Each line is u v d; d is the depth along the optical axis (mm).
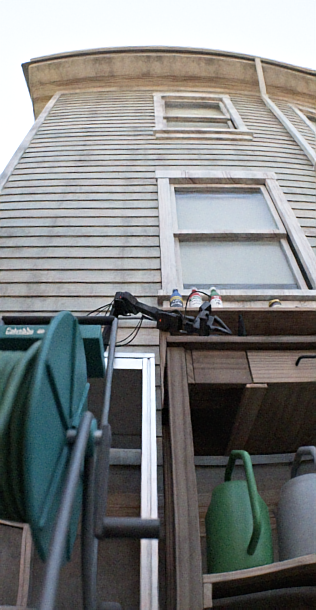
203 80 4872
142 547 740
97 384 1174
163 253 2287
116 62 4719
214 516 868
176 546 732
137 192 2884
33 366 560
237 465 1408
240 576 681
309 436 1237
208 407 1319
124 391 1200
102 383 1170
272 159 3302
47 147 3544
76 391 685
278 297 1982
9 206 2762
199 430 1368
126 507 1287
